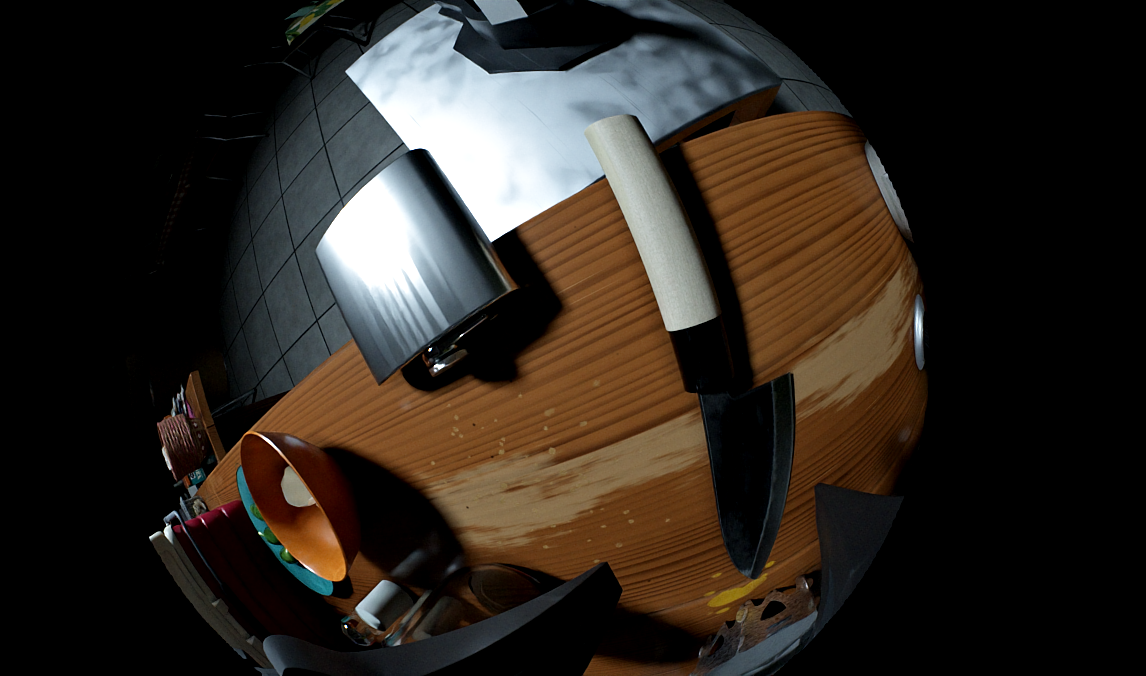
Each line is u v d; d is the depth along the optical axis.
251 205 1.619
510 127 0.329
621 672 0.209
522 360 0.183
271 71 1.500
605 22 0.247
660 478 0.170
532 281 0.173
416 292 0.164
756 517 0.149
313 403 0.245
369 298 0.174
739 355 0.147
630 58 0.265
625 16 0.240
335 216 1.370
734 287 0.142
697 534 0.167
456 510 0.216
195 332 2.257
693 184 0.139
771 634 0.095
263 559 0.333
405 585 0.259
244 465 0.218
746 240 0.135
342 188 1.334
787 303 0.133
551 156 0.324
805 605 0.096
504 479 0.199
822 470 0.134
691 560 0.171
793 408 0.139
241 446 0.208
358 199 0.166
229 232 1.764
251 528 0.348
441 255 0.159
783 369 0.139
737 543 0.154
